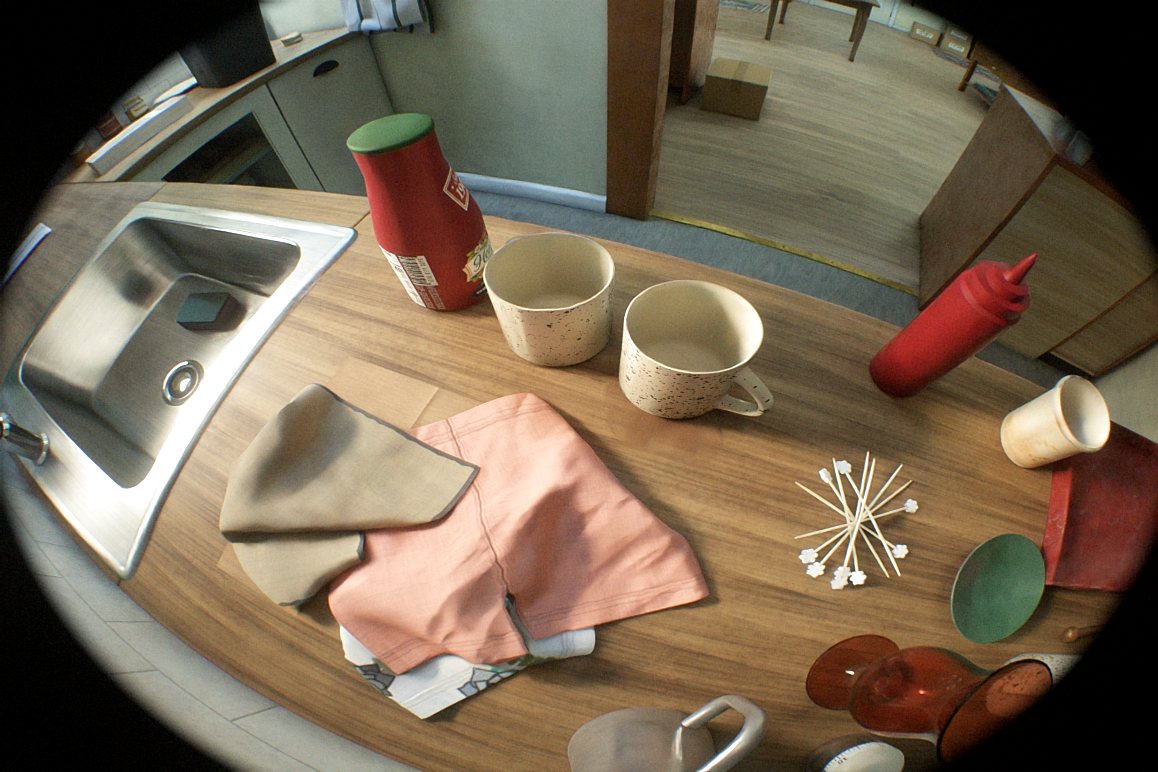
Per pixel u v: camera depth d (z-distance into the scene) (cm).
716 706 25.0
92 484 36.0
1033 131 74.9
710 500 36.1
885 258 159.2
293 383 41.0
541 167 154.8
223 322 64.7
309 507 33.1
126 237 56.3
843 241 162.3
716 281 44.8
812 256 158.3
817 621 31.5
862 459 37.1
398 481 35.8
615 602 32.6
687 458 37.6
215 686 25.1
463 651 27.5
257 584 30.9
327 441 37.2
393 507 34.0
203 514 35.4
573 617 31.9
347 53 102.2
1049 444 30.6
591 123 127.8
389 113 139.0
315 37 95.4
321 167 129.1
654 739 22.7
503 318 35.2
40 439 36.6
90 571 29.8
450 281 39.0
